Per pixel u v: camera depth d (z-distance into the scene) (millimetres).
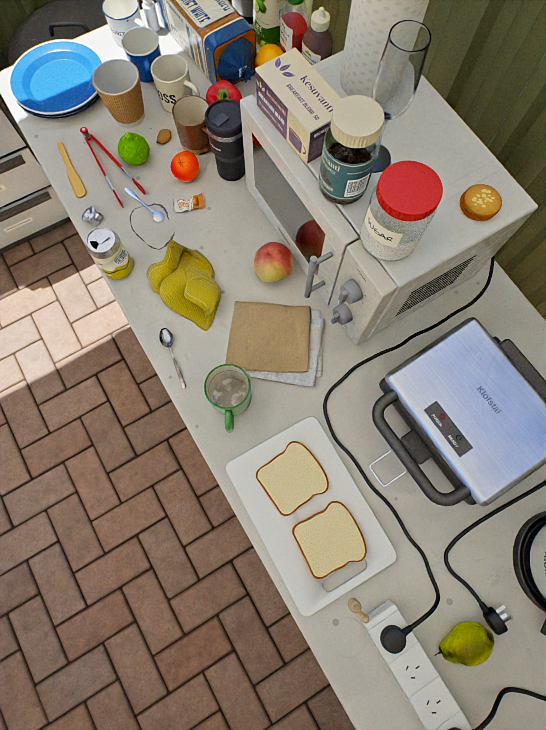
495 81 990
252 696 1413
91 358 1724
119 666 1438
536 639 802
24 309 1781
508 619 785
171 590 1498
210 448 897
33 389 1691
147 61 1086
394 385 842
